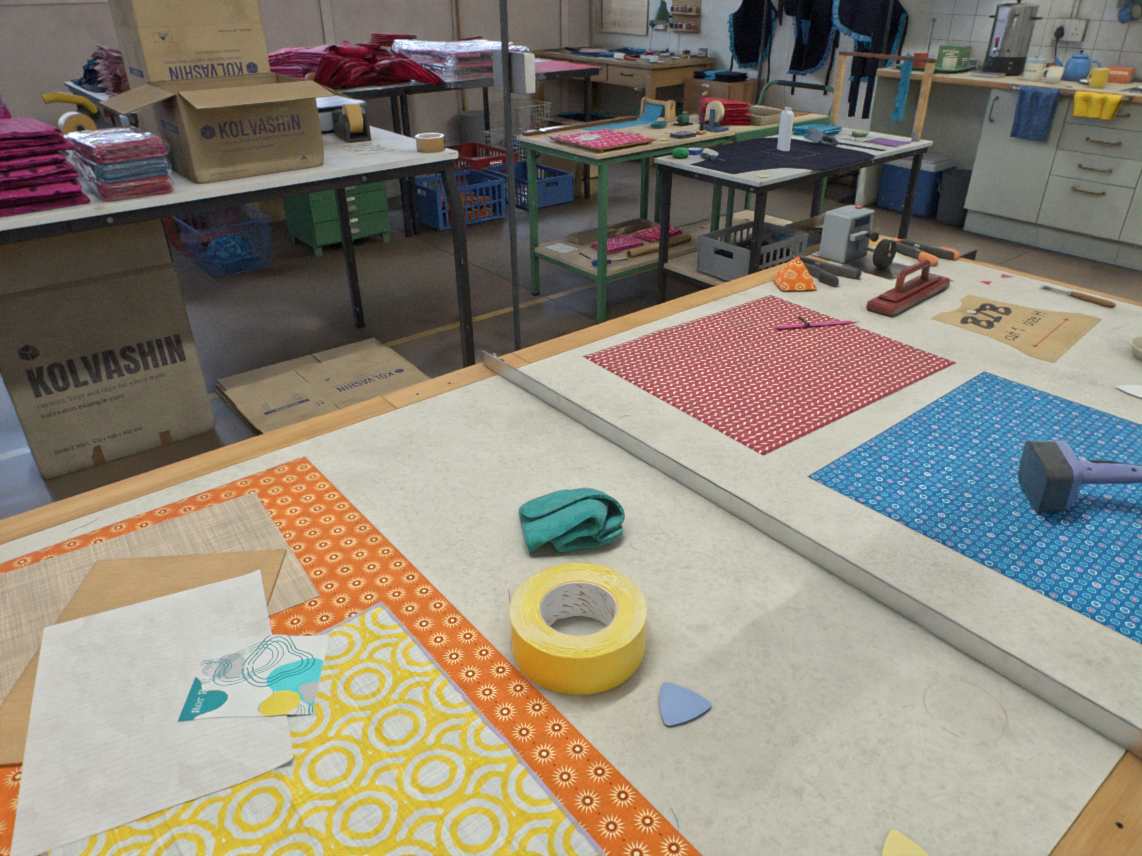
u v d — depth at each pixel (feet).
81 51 17.917
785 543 3.177
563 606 2.802
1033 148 15.411
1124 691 2.544
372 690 2.549
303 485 3.561
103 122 9.275
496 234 16.989
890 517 3.340
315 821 2.153
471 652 2.694
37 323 8.276
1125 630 2.771
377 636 2.754
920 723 2.440
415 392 4.336
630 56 22.596
